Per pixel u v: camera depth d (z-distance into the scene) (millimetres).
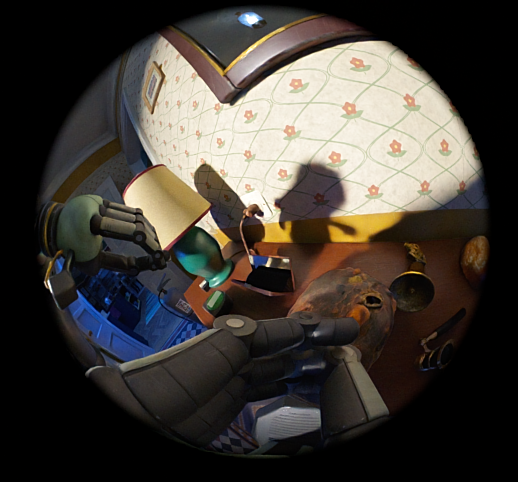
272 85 123
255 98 153
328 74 74
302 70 84
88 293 1348
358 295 98
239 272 374
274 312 221
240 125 208
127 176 962
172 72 108
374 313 74
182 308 926
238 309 264
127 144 606
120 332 660
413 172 98
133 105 231
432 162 59
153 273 1148
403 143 84
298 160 212
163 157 433
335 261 242
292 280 232
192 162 363
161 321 1519
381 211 179
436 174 62
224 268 390
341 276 131
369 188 170
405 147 85
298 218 311
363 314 76
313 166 206
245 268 376
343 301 101
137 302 2438
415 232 145
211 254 336
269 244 414
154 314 1783
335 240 293
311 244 319
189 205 260
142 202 198
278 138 199
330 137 153
